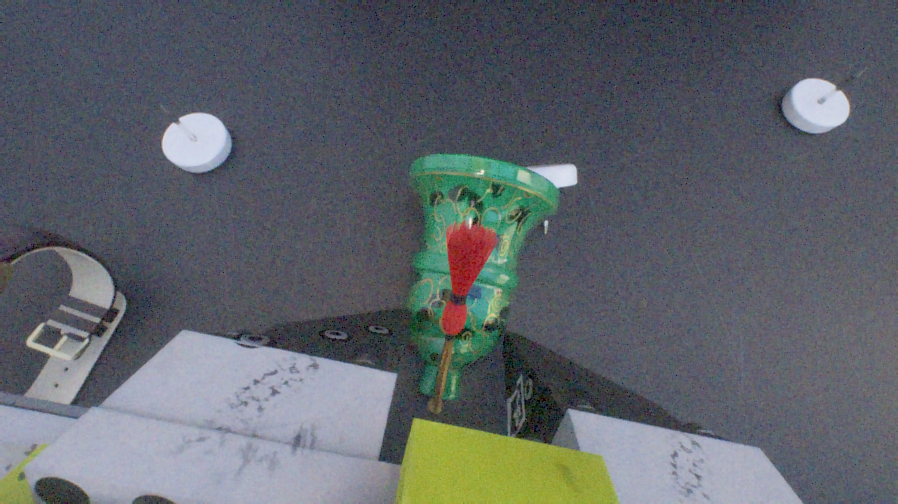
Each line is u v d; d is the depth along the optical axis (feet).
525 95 0.695
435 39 0.729
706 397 0.547
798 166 0.665
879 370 0.564
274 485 0.176
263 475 0.179
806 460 0.525
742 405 0.545
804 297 0.595
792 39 0.751
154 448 0.179
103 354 0.544
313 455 0.193
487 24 0.743
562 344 0.564
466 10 0.752
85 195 0.616
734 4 0.775
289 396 0.225
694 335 0.573
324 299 0.575
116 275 0.579
